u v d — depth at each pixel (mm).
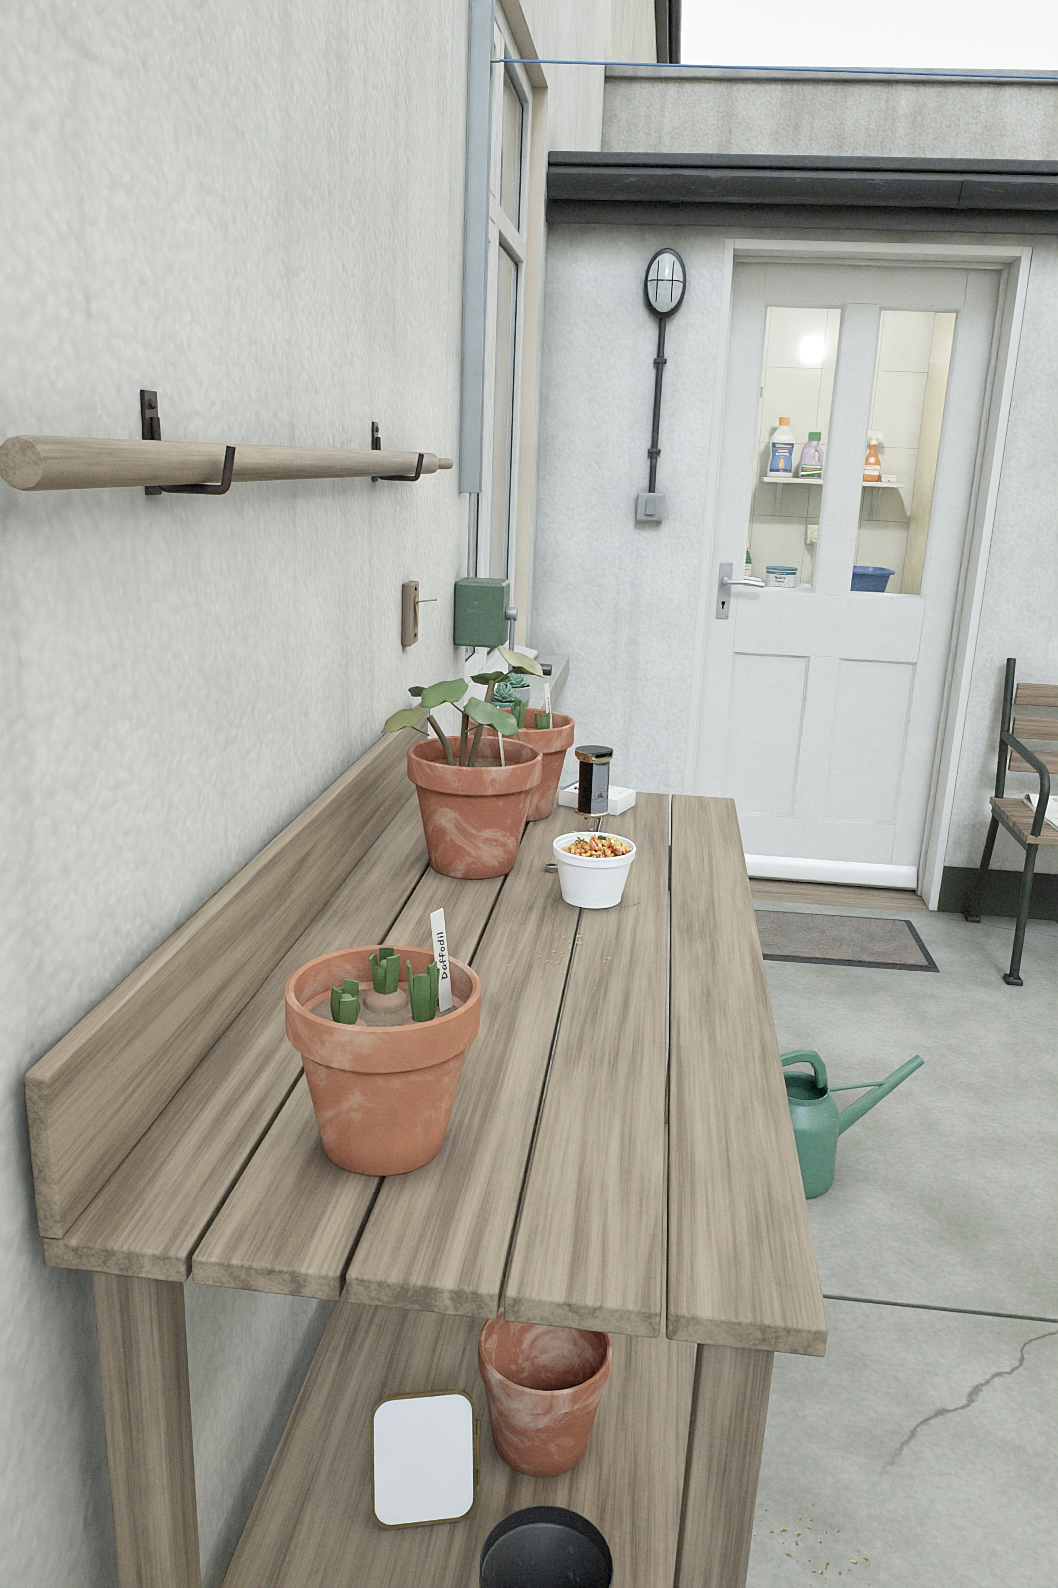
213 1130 945
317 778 1446
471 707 1451
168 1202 853
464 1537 1246
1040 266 3269
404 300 1717
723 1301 775
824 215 3236
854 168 3184
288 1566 1205
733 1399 813
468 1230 836
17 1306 806
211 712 1086
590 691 3757
